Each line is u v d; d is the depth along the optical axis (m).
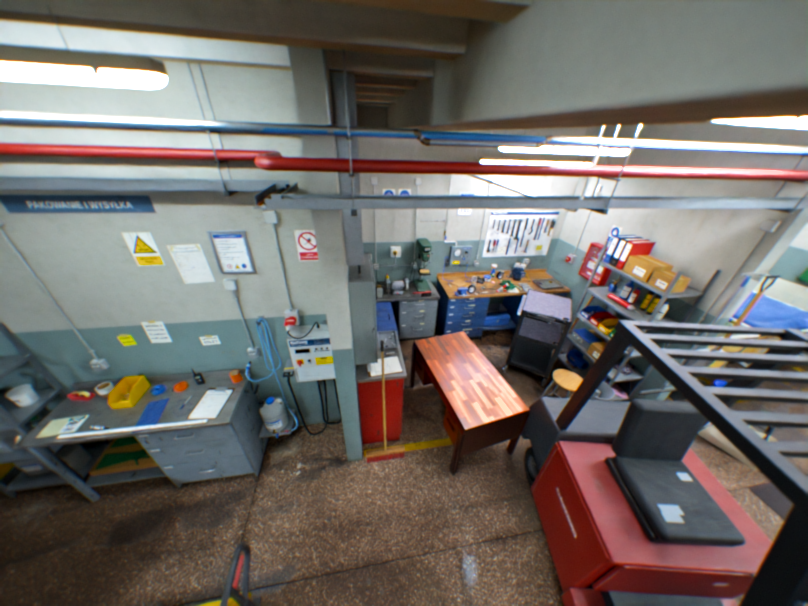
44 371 2.260
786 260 4.731
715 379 4.026
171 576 2.062
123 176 1.678
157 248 1.923
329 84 1.345
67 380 2.354
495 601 2.009
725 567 1.513
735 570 1.505
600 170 1.505
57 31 1.137
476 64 0.946
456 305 4.133
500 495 2.610
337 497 2.548
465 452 2.572
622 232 3.477
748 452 0.952
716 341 1.460
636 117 0.613
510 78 0.754
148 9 0.850
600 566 1.618
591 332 3.850
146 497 2.495
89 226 1.787
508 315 4.633
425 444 3.018
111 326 2.166
